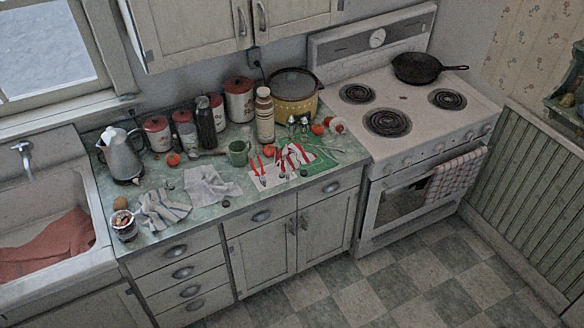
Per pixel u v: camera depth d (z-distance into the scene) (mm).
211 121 1824
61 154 1872
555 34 1828
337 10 1689
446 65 2464
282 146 1956
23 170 1839
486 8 2093
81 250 1833
